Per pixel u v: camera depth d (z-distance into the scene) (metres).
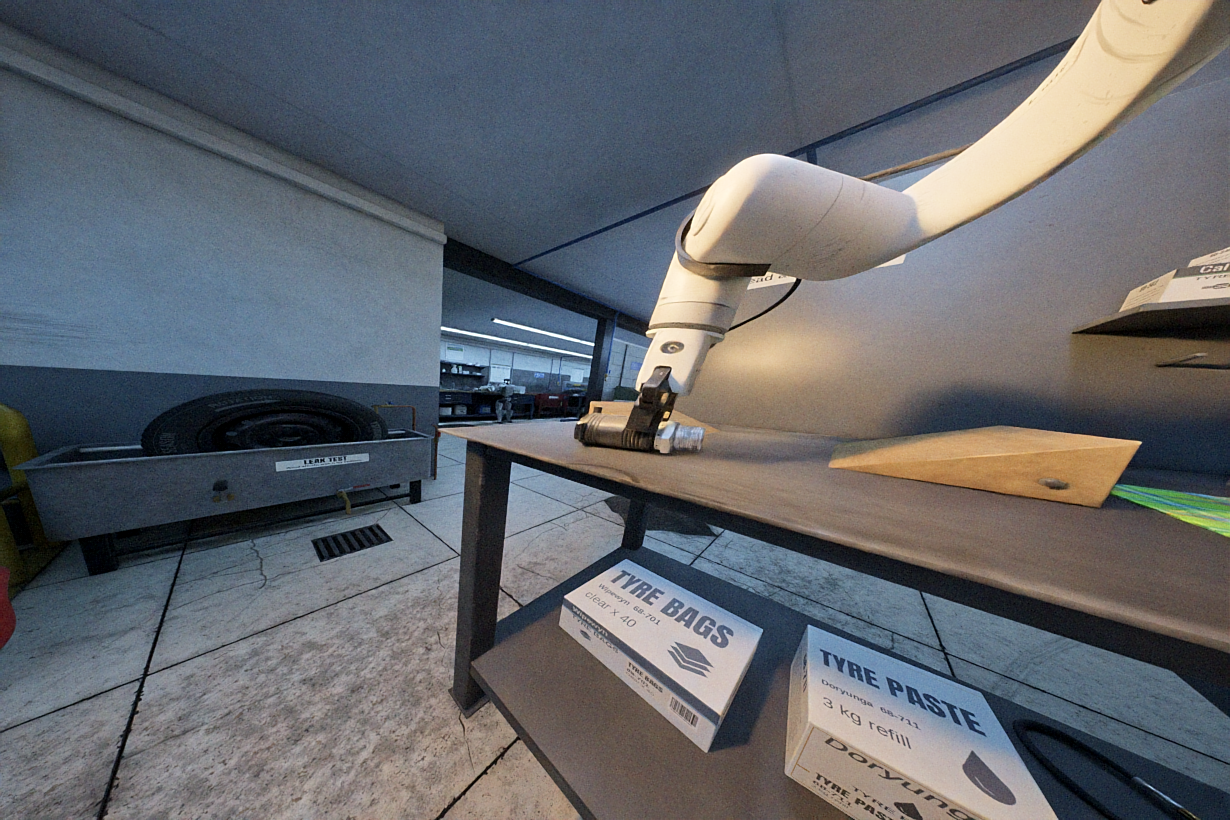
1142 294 0.362
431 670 0.601
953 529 0.157
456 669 0.530
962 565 0.120
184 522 1.144
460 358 5.214
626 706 0.441
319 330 1.320
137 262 0.961
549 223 1.509
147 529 1.080
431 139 1.031
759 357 0.681
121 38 0.766
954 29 0.662
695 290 0.247
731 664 0.444
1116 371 0.406
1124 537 0.158
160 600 0.748
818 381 0.616
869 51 0.711
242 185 1.068
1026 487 0.224
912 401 0.532
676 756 0.383
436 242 1.556
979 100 0.810
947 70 0.743
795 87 0.801
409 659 0.622
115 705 0.509
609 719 0.423
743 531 0.199
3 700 0.508
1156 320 0.352
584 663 0.508
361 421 1.248
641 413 0.282
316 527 1.158
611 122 0.932
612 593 0.589
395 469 1.310
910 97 0.811
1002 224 0.455
